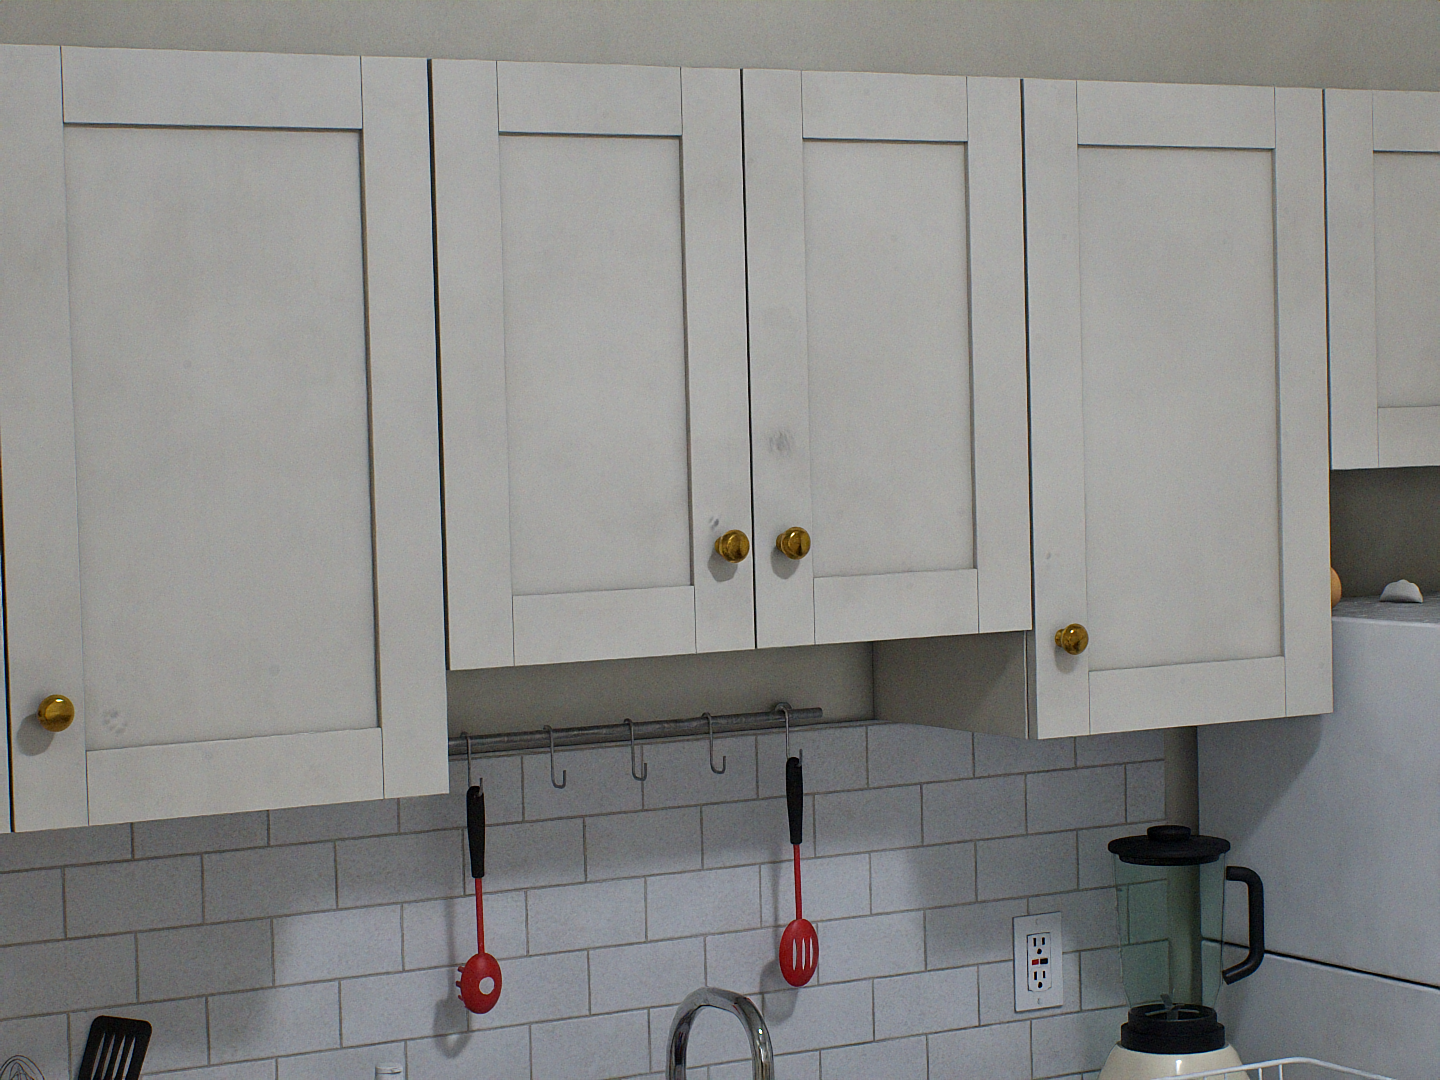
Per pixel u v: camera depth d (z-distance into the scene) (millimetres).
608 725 3556
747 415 3306
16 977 3268
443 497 3141
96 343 2967
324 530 3085
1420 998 3632
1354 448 3711
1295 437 3667
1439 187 3775
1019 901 3886
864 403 3386
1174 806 4012
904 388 3410
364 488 3104
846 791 3759
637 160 3243
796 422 3336
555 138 3197
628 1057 3623
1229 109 3607
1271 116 3637
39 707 2915
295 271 3063
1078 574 3520
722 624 3298
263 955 3401
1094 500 3538
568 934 3581
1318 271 3677
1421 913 3624
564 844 3576
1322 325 3682
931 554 3433
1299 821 3801
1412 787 3628
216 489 3029
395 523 3113
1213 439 3618
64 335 2943
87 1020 3306
